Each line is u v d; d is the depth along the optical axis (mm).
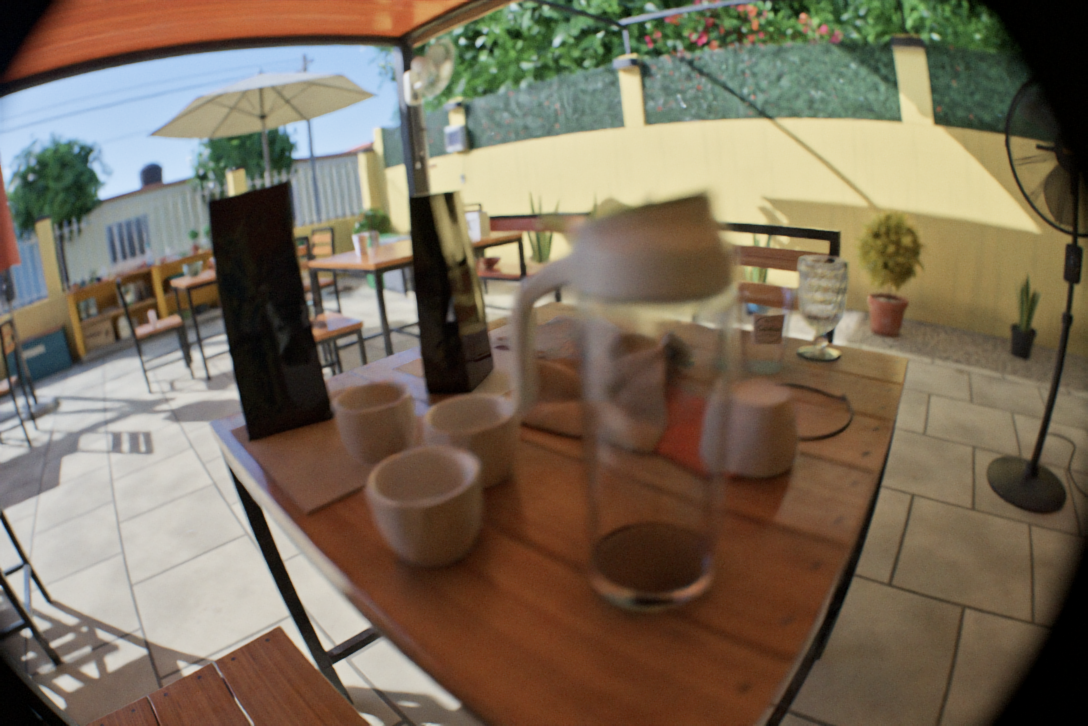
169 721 454
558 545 414
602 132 4605
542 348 876
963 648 772
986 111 2174
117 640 1046
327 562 410
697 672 272
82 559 1382
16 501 1728
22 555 1053
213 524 1659
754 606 315
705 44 4170
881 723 694
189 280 3293
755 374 704
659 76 3994
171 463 2137
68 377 4014
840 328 3092
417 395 755
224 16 2050
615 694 267
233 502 1805
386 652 1122
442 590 373
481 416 555
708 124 3850
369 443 540
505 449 494
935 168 2640
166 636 1102
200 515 1715
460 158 6074
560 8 3425
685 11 3533
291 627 1194
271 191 608
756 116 3566
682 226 256
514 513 463
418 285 703
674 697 257
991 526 1108
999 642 728
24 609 827
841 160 3170
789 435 452
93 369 4165
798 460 481
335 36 2909
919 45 2286
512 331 332
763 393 477
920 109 2554
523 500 482
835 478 439
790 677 895
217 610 1233
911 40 2313
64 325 4527
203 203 13997
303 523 465
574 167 4974
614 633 316
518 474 527
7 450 2340
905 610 960
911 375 2254
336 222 7139
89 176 10114
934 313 2983
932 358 2424
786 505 417
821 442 506
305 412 665
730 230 1326
